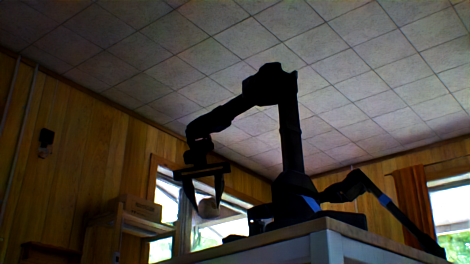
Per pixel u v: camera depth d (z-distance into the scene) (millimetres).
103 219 3067
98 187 3368
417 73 3343
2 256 2744
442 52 3136
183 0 2717
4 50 3085
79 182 3261
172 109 3775
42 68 3263
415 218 4073
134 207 3192
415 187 4168
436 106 3732
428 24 2896
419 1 2725
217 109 1258
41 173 3064
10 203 2860
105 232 3311
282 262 634
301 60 3210
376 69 3299
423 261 747
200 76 3377
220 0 2716
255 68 3290
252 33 2968
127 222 3192
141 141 3803
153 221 3198
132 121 3787
